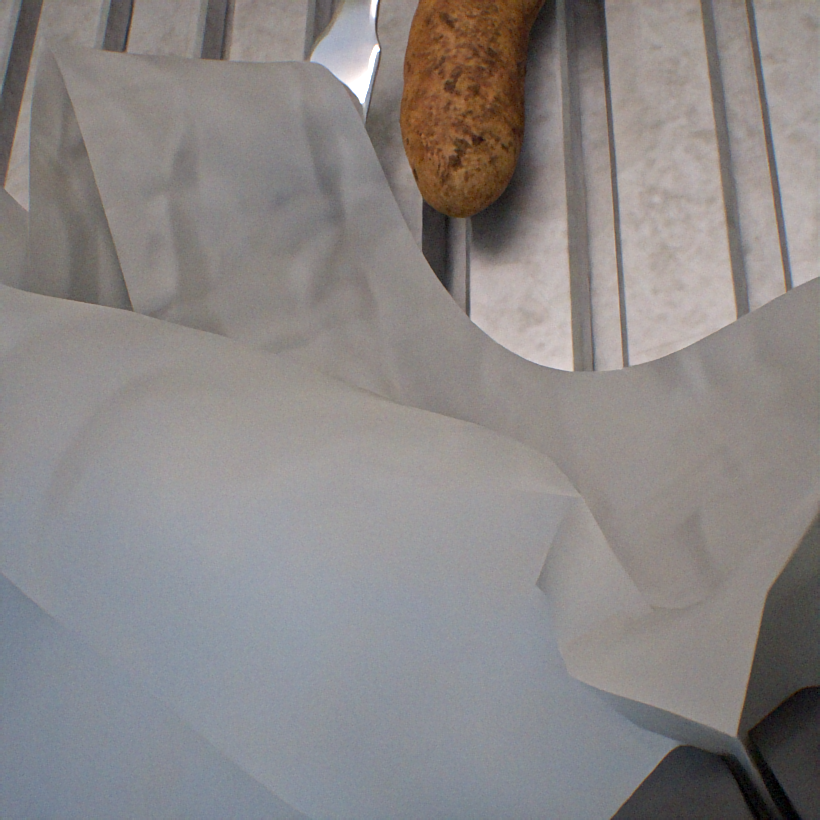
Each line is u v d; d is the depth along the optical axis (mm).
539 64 296
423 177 267
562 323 263
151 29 352
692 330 252
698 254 259
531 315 267
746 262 268
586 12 313
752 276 266
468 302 275
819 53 269
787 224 254
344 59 294
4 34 376
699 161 268
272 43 332
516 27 280
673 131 274
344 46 295
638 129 278
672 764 65
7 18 379
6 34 376
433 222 291
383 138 303
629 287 261
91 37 360
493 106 266
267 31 334
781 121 265
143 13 356
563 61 294
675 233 263
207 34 347
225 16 362
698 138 271
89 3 367
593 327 275
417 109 268
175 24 349
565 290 267
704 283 255
